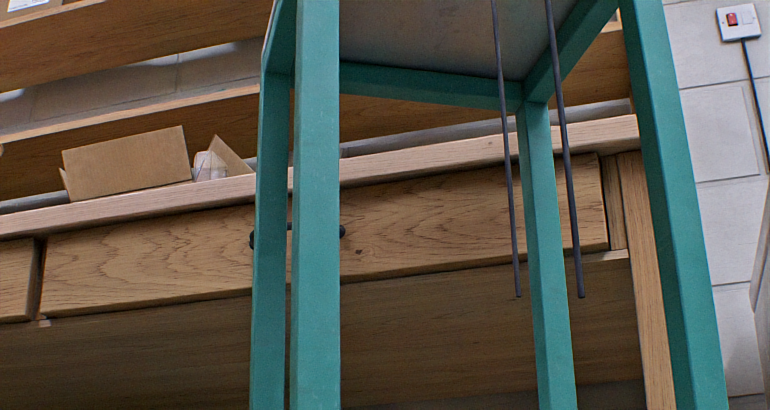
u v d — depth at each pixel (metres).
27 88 2.606
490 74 1.175
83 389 1.774
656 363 1.140
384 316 1.398
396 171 1.294
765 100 1.972
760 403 1.750
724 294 1.848
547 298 1.077
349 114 2.086
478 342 1.529
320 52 0.794
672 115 0.857
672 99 0.865
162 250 1.384
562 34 1.074
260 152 1.065
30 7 2.342
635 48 0.895
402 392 1.820
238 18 2.320
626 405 1.824
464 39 1.106
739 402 1.765
